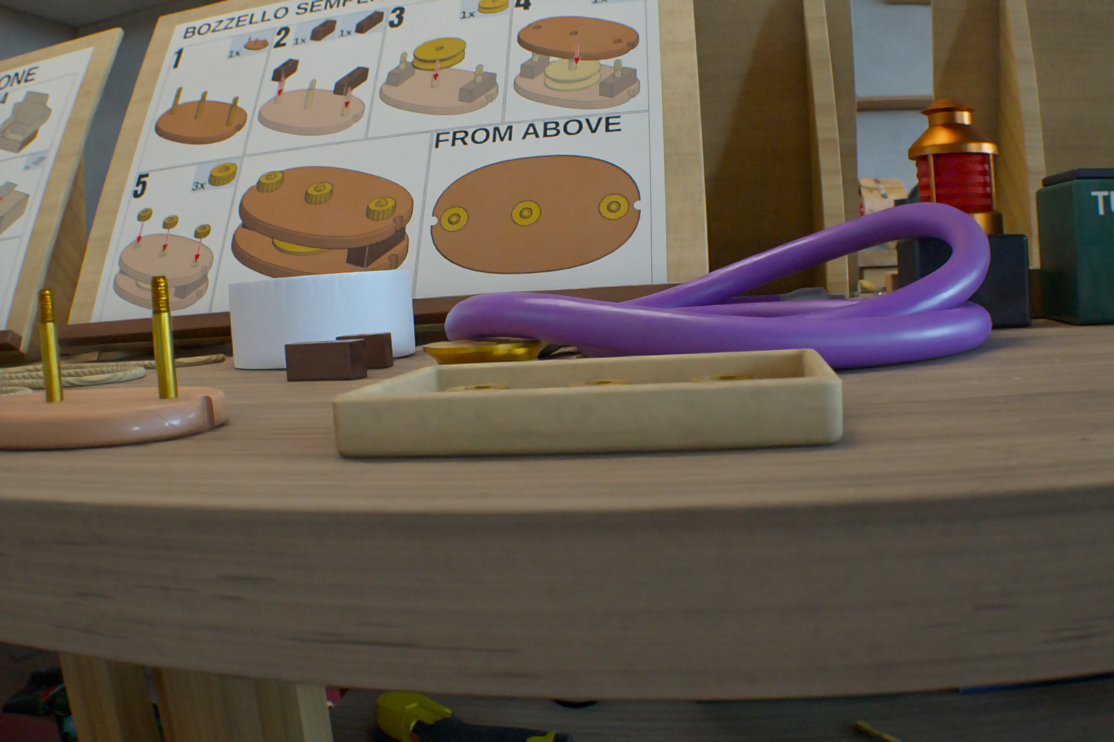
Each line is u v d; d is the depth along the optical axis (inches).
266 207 26.25
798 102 30.84
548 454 7.99
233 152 27.40
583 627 6.16
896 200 92.81
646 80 25.19
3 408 10.41
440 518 6.28
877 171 151.08
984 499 5.55
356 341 15.79
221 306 25.26
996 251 17.56
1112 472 5.59
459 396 8.04
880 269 87.51
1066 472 5.75
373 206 25.42
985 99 29.50
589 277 23.21
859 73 149.99
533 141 25.14
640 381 10.32
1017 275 17.51
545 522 6.14
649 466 7.23
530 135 25.24
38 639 7.18
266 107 27.84
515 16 27.10
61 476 7.96
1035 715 35.28
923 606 5.69
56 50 31.96
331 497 6.77
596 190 24.13
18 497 7.08
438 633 6.37
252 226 26.10
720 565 5.94
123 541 6.85
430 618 6.37
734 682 5.99
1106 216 16.70
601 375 10.40
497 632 6.28
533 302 13.48
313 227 25.59
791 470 6.69
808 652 5.87
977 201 17.95
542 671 6.25
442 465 7.79
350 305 18.75
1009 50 26.99
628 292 22.15
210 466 8.23
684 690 6.06
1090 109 28.84
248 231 26.06
